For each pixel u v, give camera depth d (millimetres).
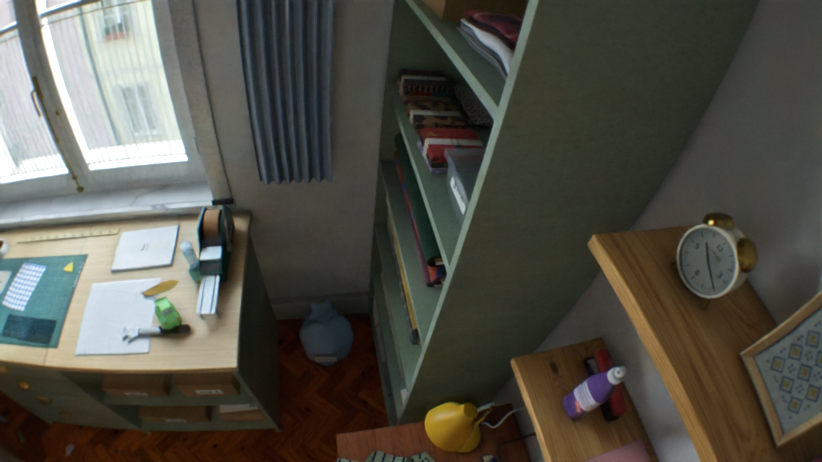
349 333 1855
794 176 361
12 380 902
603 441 619
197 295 1143
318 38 976
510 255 642
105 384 1134
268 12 900
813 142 324
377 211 1587
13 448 1070
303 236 1657
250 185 1386
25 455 1089
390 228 1518
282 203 1490
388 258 1524
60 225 1213
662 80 425
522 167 493
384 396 1787
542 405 665
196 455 1468
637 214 644
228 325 1092
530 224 589
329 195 1518
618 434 630
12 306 903
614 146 499
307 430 1680
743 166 445
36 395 1018
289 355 1947
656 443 607
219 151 1226
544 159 490
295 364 1917
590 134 473
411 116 985
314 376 1888
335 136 1321
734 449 265
